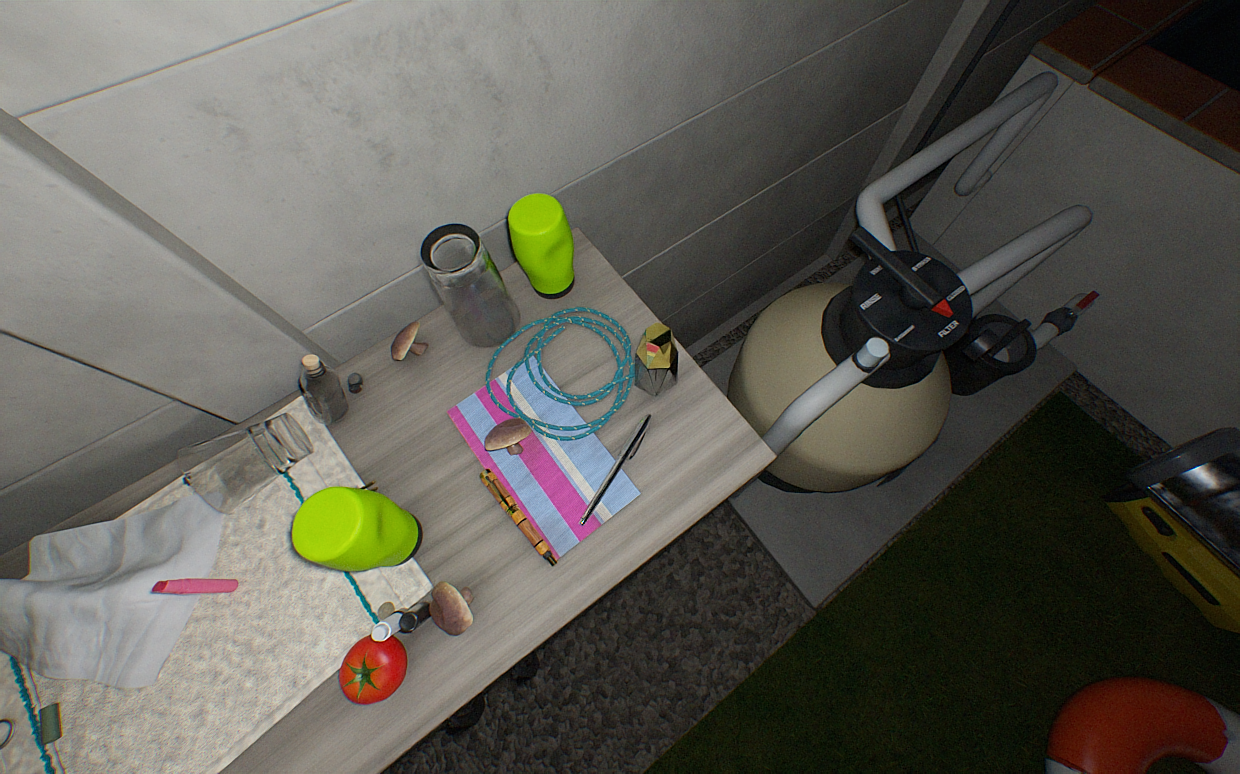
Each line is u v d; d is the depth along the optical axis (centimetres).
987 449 148.1
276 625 51.0
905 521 139.7
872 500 142.0
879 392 94.4
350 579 52.8
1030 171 141.8
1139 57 120.2
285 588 52.4
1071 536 143.0
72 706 48.5
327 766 46.7
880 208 97.9
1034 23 137.6
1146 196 124.7
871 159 139.0
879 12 88.5
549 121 62.8
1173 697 116.3
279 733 47.8
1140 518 136.3
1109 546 142.0
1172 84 116.4
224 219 48.0
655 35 62.7
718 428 59.9
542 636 51.0
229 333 52.5
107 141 39.0
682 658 130.7
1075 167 132.8
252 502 56.0
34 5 32.3
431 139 54.9
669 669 129.7
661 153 81.2
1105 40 122.8
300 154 47.7
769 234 135.1
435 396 61.6
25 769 46.7
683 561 140.4
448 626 48.7
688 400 61.3
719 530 143.7
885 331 82.1
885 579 138.4
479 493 56.8
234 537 54.5
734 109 84.1
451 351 64.0
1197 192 117.3
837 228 168.0
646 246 100.8
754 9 69.6
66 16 33.3
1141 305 138.4
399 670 46.9
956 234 171.1
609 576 53.3
